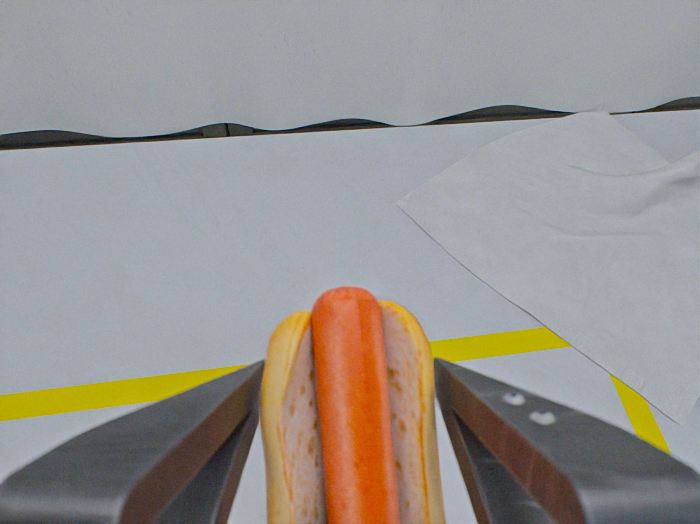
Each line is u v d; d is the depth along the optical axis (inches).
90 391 15.81
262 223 20.00
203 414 3.76
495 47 21.80
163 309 17.59
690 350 17.61
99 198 20.33
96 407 15.53
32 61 19.42
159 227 19.63
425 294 18.47
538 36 21.90
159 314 17.47
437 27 19.69
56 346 16.62
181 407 3.90
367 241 19.73
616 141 23.79
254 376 5.01
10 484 2.67
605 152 23.31
